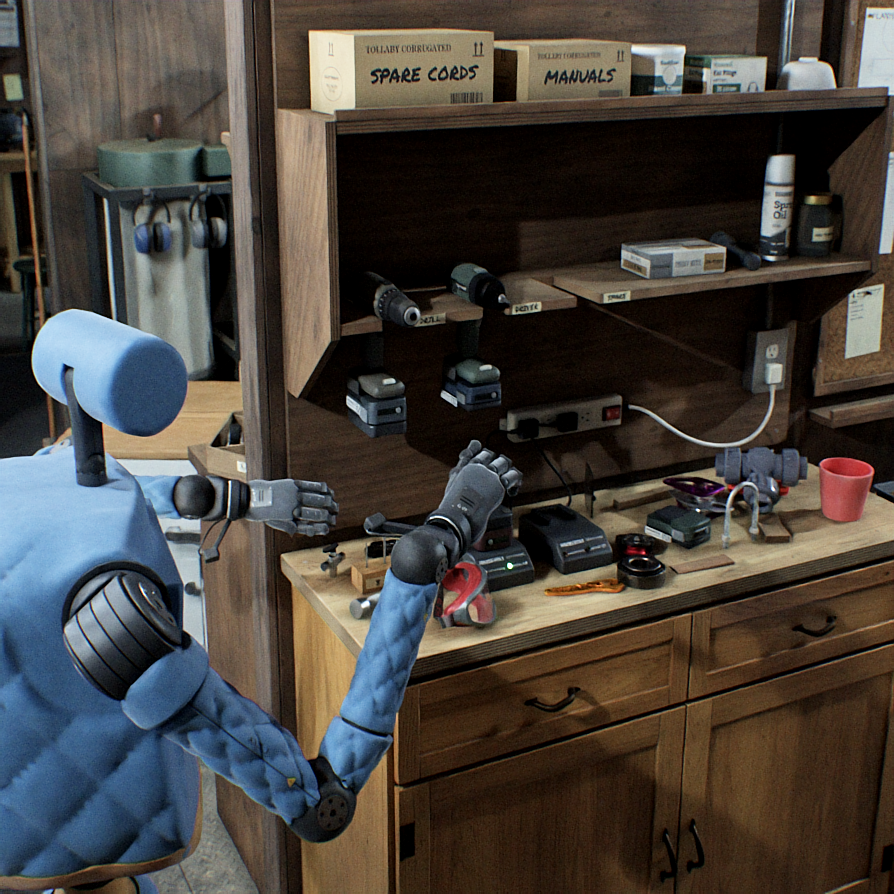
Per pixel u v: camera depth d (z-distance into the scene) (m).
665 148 2.544
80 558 1.452
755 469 2.600
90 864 1.564
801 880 2.648
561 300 2.259
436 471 2.501
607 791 2.323
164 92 4.826
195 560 3.351
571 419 2.549
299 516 2.149
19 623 1.439
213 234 4.534
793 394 2.903
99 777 1.518
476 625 2.104
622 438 2.691
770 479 2.578
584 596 2.248
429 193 2.333
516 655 2.145
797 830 2.599
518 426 2.514
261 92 2.157
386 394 2.183
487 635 2.112
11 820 1.496
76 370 1.543
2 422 6.014
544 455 2.575
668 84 2.323
